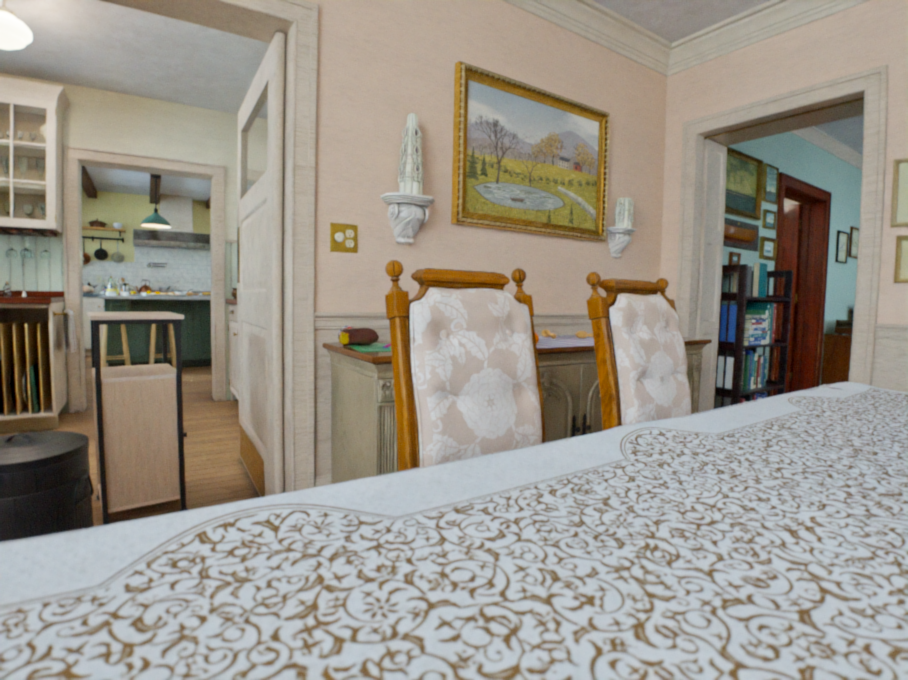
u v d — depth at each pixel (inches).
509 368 42.43
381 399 60.60
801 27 91.88
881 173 81.64
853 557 14.41
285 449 76.47
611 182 108.88
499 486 20.22
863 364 85.07
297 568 13.61
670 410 51.55
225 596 12.15
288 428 74.44
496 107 89.35
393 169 79.68
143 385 76.23
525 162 94.06
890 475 21.60
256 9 65.81
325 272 74.75
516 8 91.02
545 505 18.35
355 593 12.53
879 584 12.90
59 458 44.96
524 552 14.84
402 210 77.67
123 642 10.25
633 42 107.77
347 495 18.41
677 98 115.54
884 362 82.76
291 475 73.70
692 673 9.82
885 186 81.86
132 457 75.79
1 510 41.63
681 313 115.95
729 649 10.53
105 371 79.42
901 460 23.76
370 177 77.60
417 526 16.42
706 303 118.64
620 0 96.63
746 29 99.58
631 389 48.64
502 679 9.69
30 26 105.86
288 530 15.87
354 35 74.33
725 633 11.07
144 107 149.35
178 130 155.18
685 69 113.23
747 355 129.59
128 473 75.54
